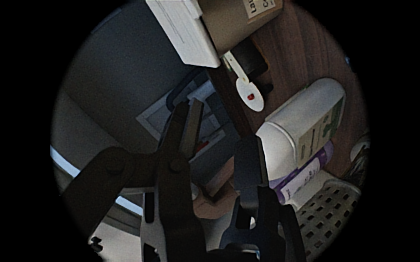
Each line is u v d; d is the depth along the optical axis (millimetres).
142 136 534
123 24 358
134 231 304
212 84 470
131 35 381
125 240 292
